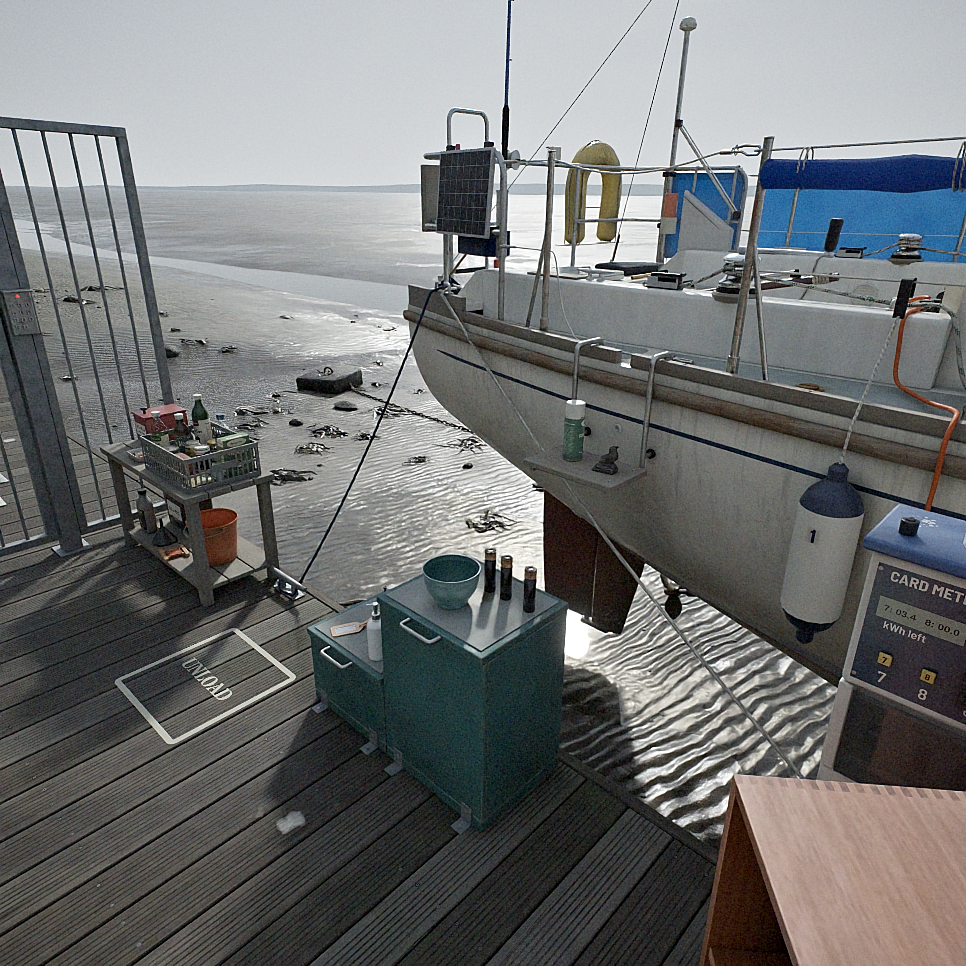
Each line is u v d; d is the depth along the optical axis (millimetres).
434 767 2036
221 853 1892
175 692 2488
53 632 2818
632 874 1848
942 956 682
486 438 3292
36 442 3218
